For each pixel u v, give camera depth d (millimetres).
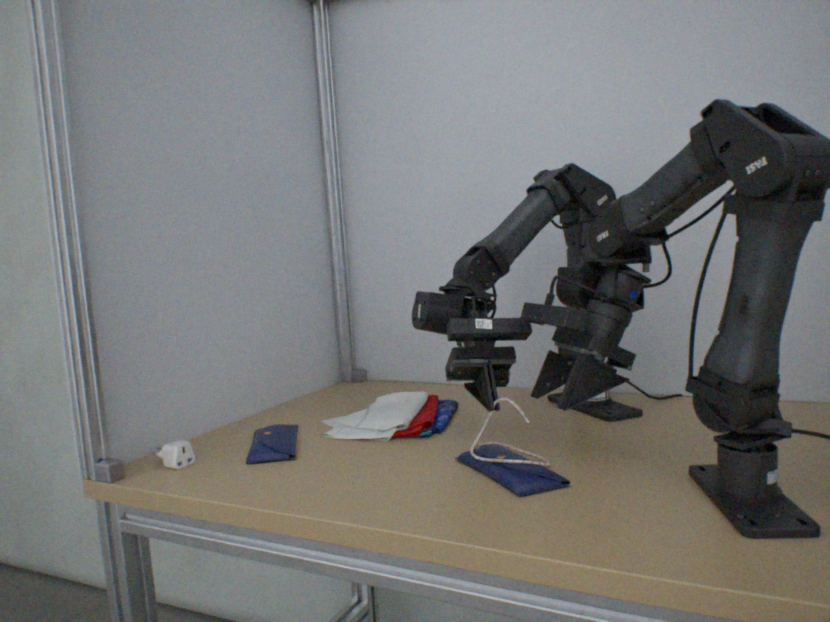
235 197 1189
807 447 863
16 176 2000
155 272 1025
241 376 1201
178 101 1069
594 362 809
